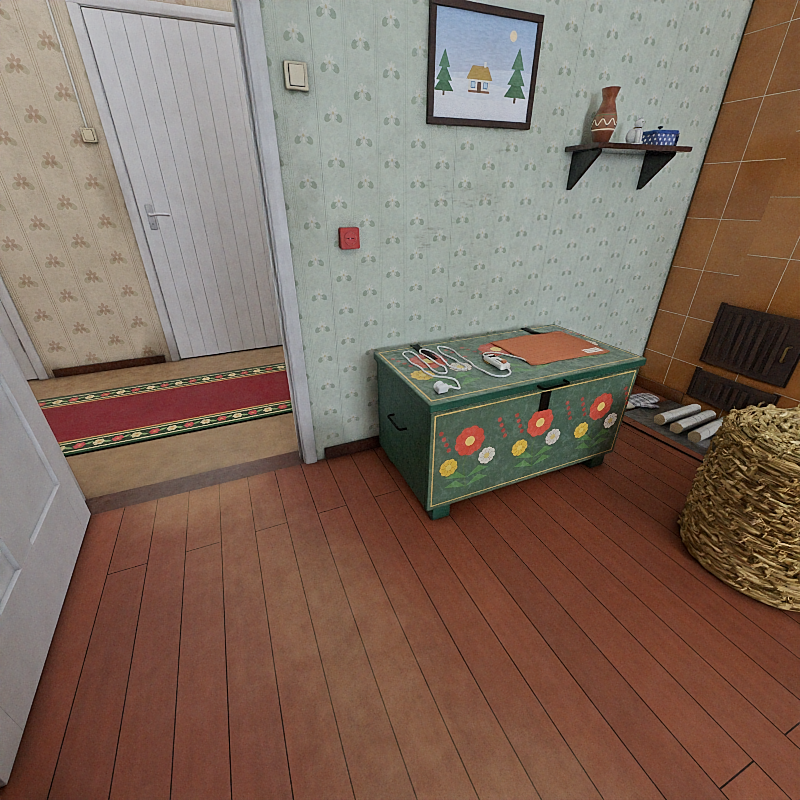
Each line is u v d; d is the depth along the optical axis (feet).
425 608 3.927
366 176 4.650
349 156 4.489
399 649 3.575
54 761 2.885
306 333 5.192
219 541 4.712
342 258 4.954
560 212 5.922
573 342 5.650
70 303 8.589
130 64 7.382
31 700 3.192
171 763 2.869
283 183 4.350
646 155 6.037
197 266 9.233
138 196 8.260
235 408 7.622
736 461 3.843
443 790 2.727
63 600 3.996
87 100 7.362
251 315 10.184
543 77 4.958
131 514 5.125
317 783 2.765
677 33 5.409
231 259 9.447
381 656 3.522
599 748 2.926
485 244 5.660
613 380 5.128
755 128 5.874
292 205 4.478
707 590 4.078
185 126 8.071
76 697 3.253
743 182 6.127
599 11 4.876
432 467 4.508
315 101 4.141
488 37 4.489
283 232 4.521
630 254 6.855
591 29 4.933
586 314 7.069
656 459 6.086
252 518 5.043
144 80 7.547
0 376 3.819
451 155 4.930
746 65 5.832
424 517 5.034
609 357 5.161
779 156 5.690
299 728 3.051
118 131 7.713
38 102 7.132
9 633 3.114
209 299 9.637
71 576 4.293
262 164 4.198
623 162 5.975
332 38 3.970
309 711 3.151
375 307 5.416
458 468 4.689
